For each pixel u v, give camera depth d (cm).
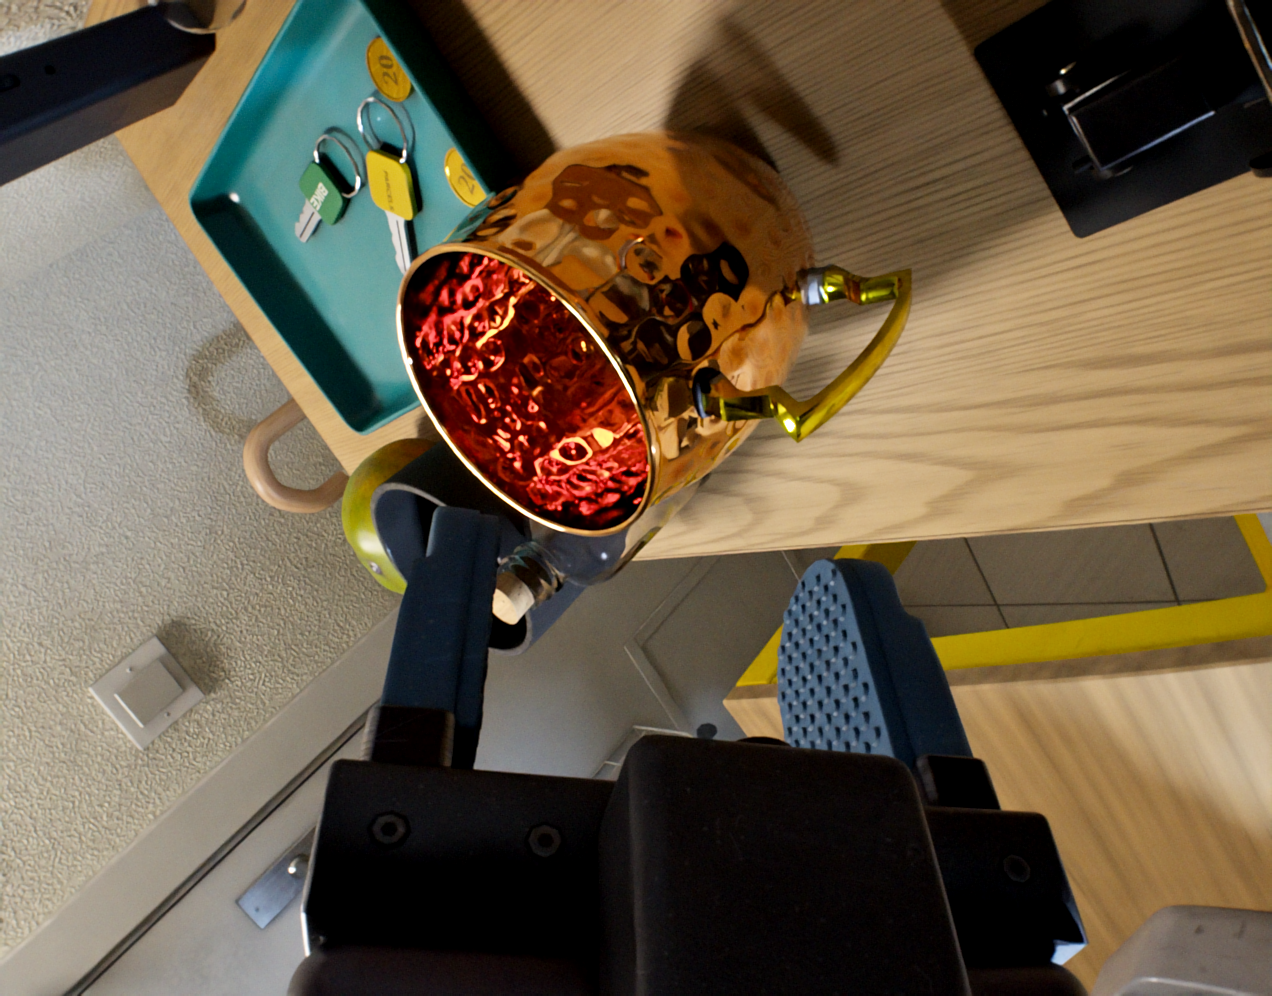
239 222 44.4
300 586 106.9
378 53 31.7
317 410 53.1
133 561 95.8
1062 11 18.4
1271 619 35.4
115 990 89.4
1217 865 41.4
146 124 45.8
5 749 85.9
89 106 34.9
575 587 35.3
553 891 10.4
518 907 10.1
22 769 86.7
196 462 100.9
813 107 24.0
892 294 23.6
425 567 14.4
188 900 95.4
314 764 105.7
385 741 11.9
